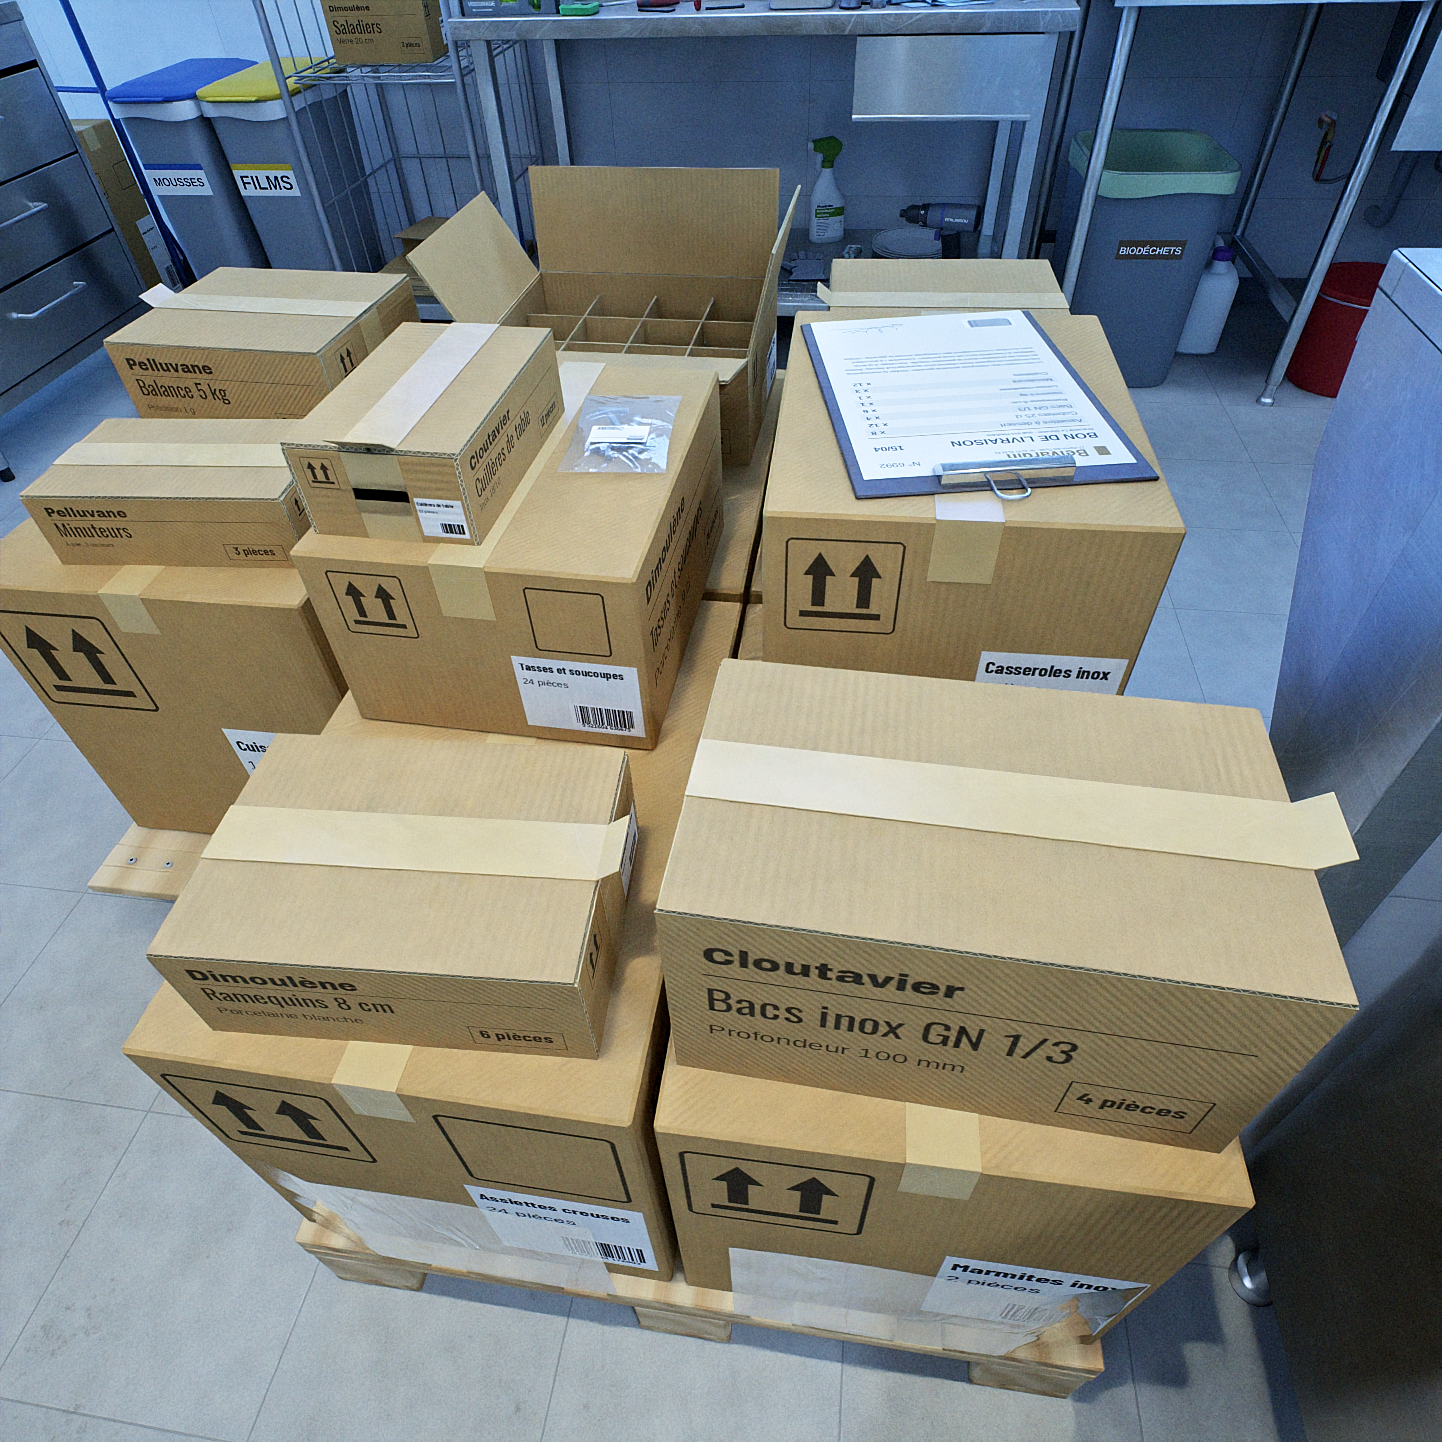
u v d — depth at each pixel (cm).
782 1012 56.2
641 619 75.4
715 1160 63.9
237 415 119.4
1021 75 200.9
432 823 66.4
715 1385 95.5
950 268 124.9
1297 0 179.8
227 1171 112.4
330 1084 64.7
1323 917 48.5
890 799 55.0
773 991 54.5
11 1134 116.5
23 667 110.0
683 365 108.1
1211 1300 99.4
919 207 233.0
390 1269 96.2
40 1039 125.5
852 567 69.6
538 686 82.3
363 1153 75.1
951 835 53.1
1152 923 48.6
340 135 268.6
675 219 128.9
